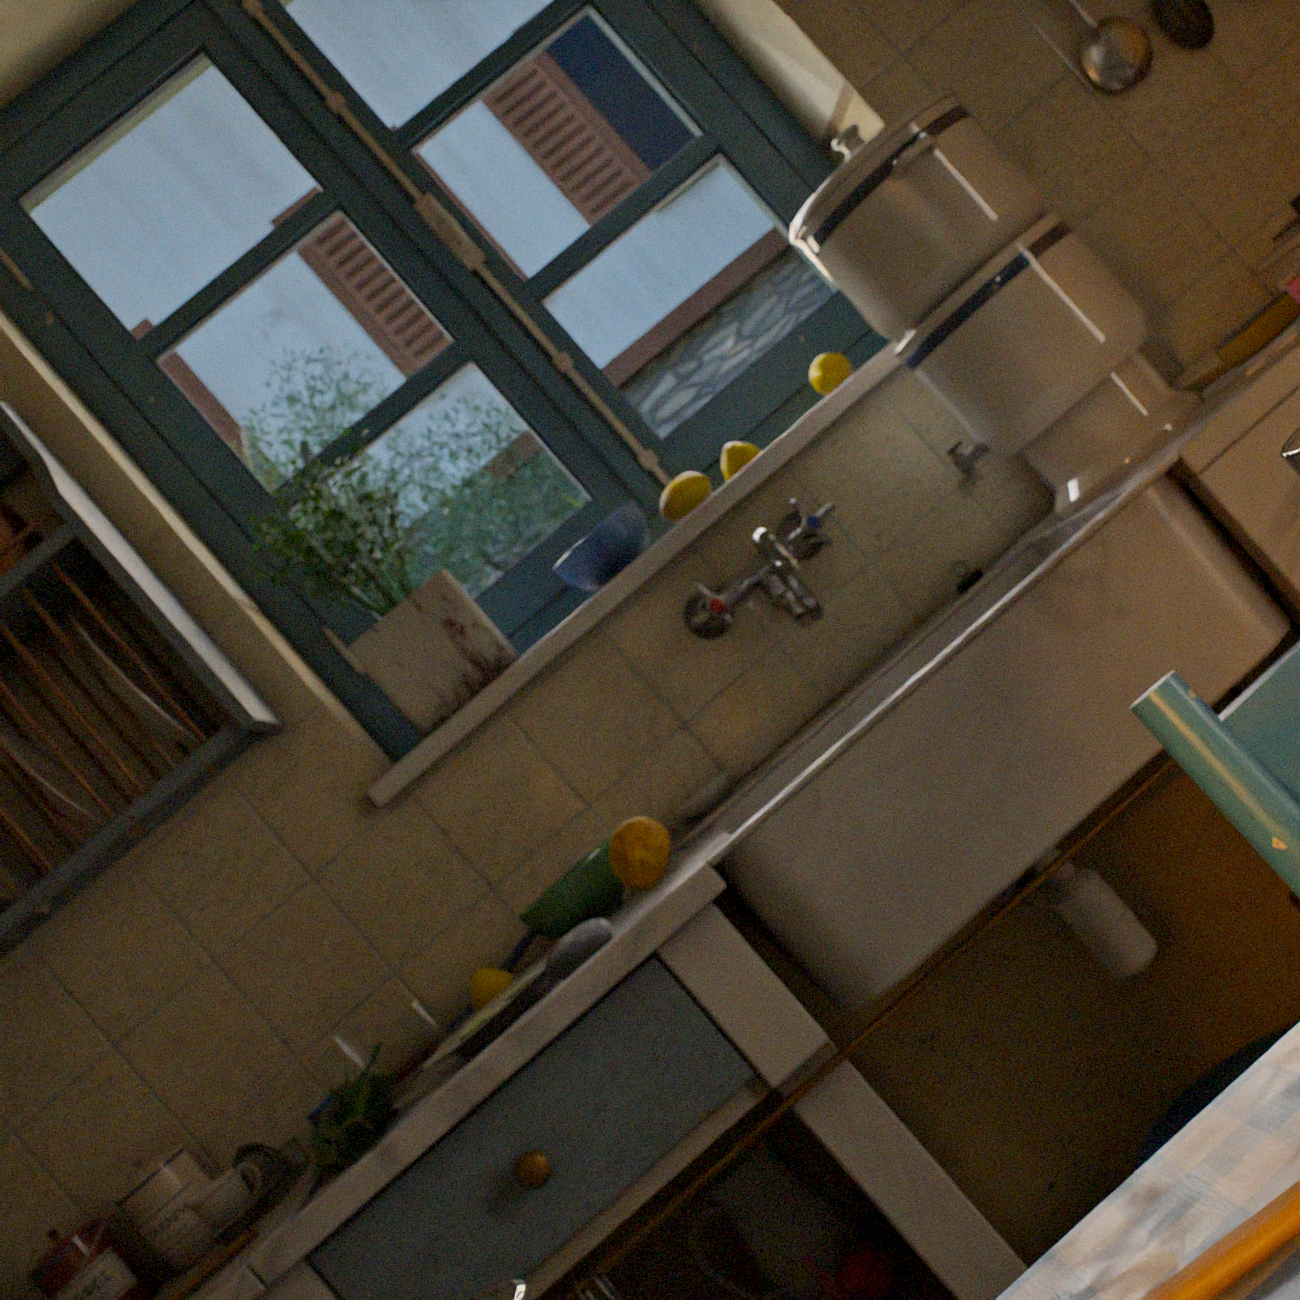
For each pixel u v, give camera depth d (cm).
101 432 245.7
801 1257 190.4
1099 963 232.8
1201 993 233.0
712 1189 210.1
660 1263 227.8
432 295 259.8
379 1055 227.5
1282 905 234.2
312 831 229.1
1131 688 175.2
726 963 174.3
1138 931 203.9
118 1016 226.5
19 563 206.8
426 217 259.2
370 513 235.7
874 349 261.9
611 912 209.0
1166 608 175.8
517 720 231.2
